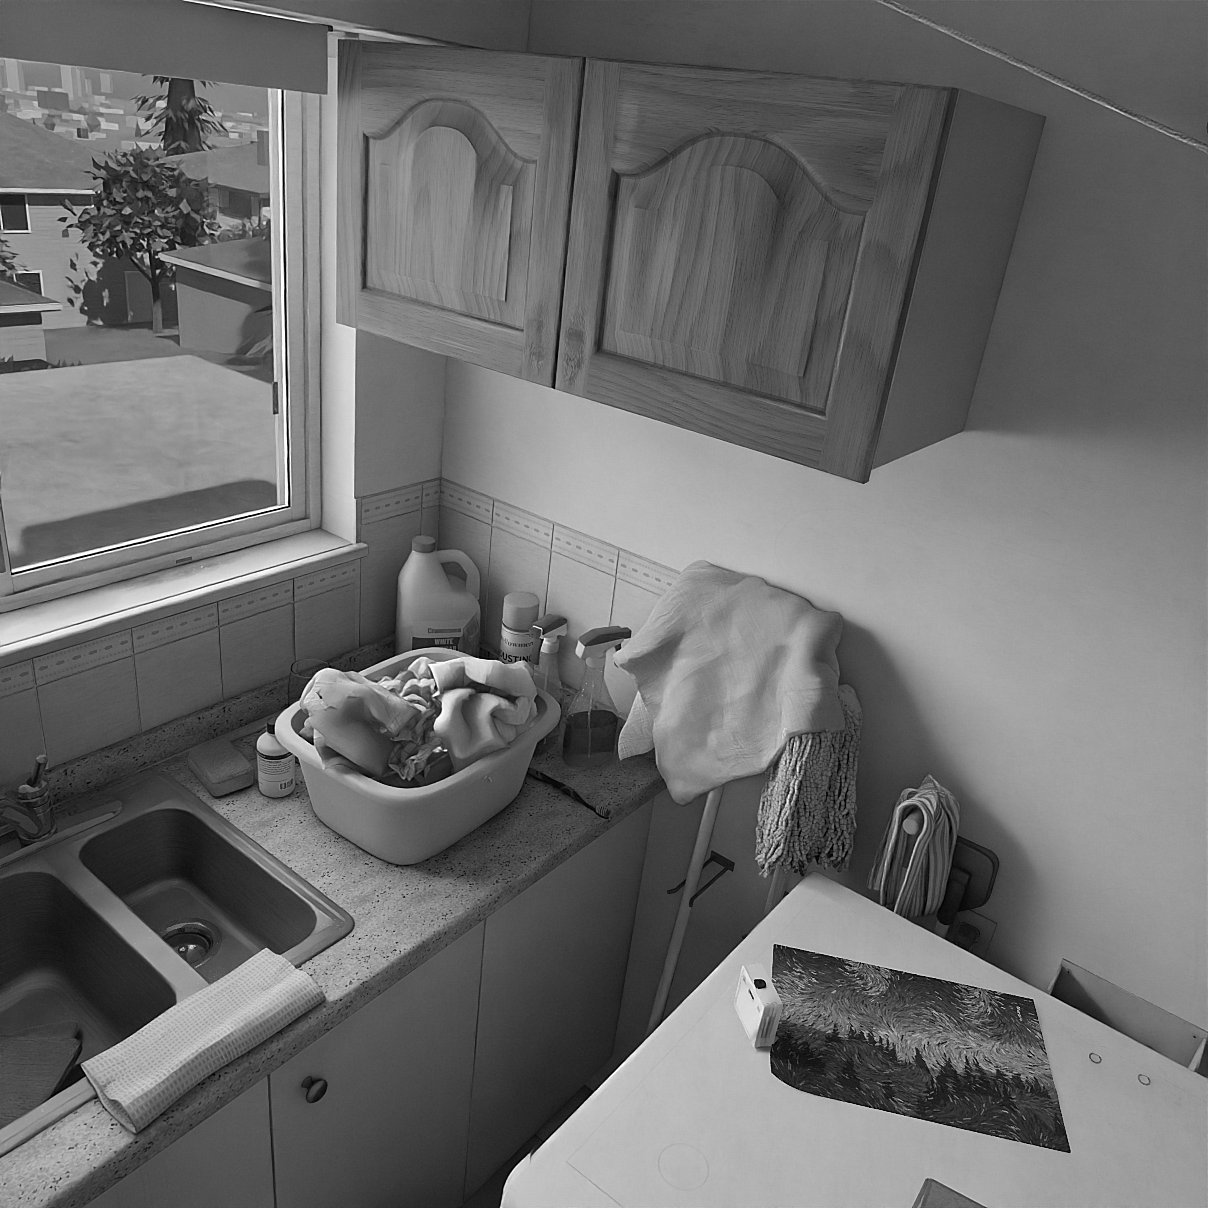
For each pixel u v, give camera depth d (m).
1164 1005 1.410
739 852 1.813
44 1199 1.009
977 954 1.566
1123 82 1.138
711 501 1.641
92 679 1.545
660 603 1.617
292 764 1.629
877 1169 1.094
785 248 1.107
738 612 1.553
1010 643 1.403
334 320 1.749
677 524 1.695
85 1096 1.115
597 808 1.690
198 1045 1.158
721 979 1.324
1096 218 1.194
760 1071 1.196
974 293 1.206
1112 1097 1.217
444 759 1.544
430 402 1.922
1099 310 1.219
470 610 1.902
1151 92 1.124
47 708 1.501
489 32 1.539
